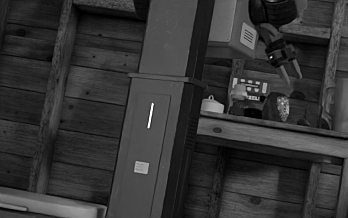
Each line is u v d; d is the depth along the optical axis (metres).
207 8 2.022
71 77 3.257
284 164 3.077
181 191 1.969
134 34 3.240
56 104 3.150
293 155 2.894
